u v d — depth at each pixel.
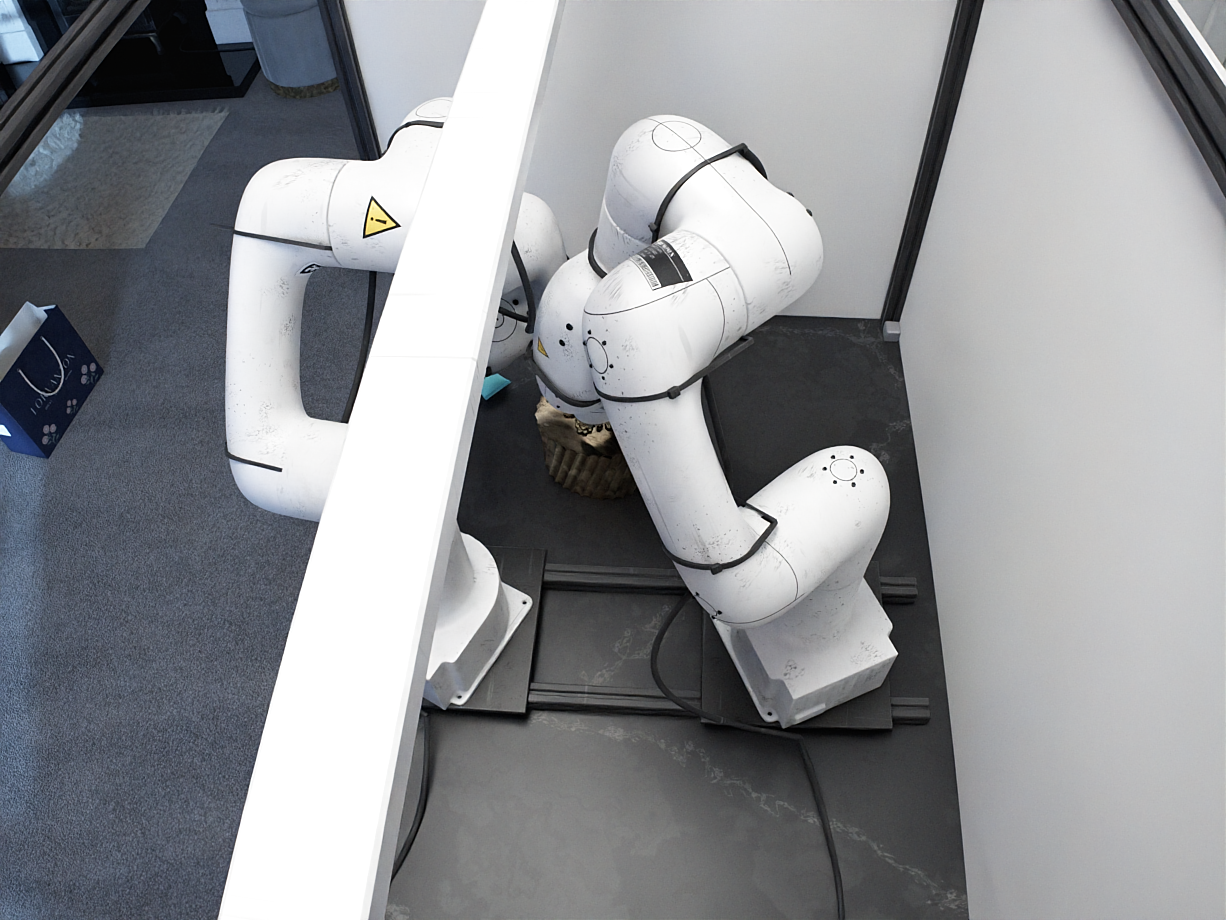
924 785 0.822
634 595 0.951
